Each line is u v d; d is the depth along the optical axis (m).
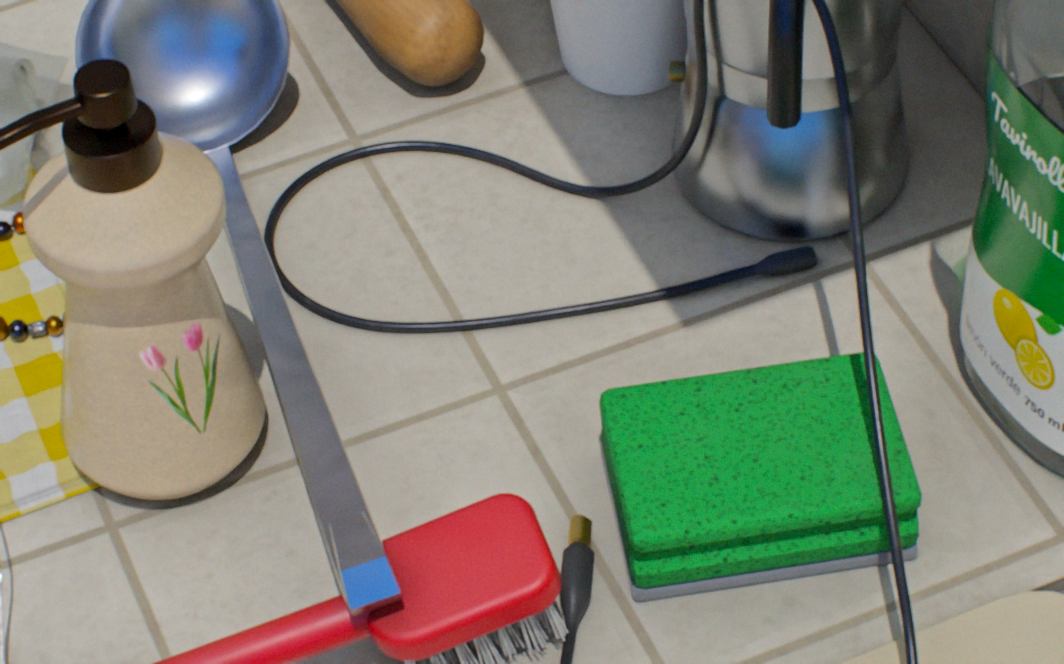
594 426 0.953
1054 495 0.920
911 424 0.946
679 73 1.010
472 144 1.058
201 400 0.907
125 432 0.907
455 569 0.858
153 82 1.075
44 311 1.006
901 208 1.021
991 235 0.893
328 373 0.977
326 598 0.906
